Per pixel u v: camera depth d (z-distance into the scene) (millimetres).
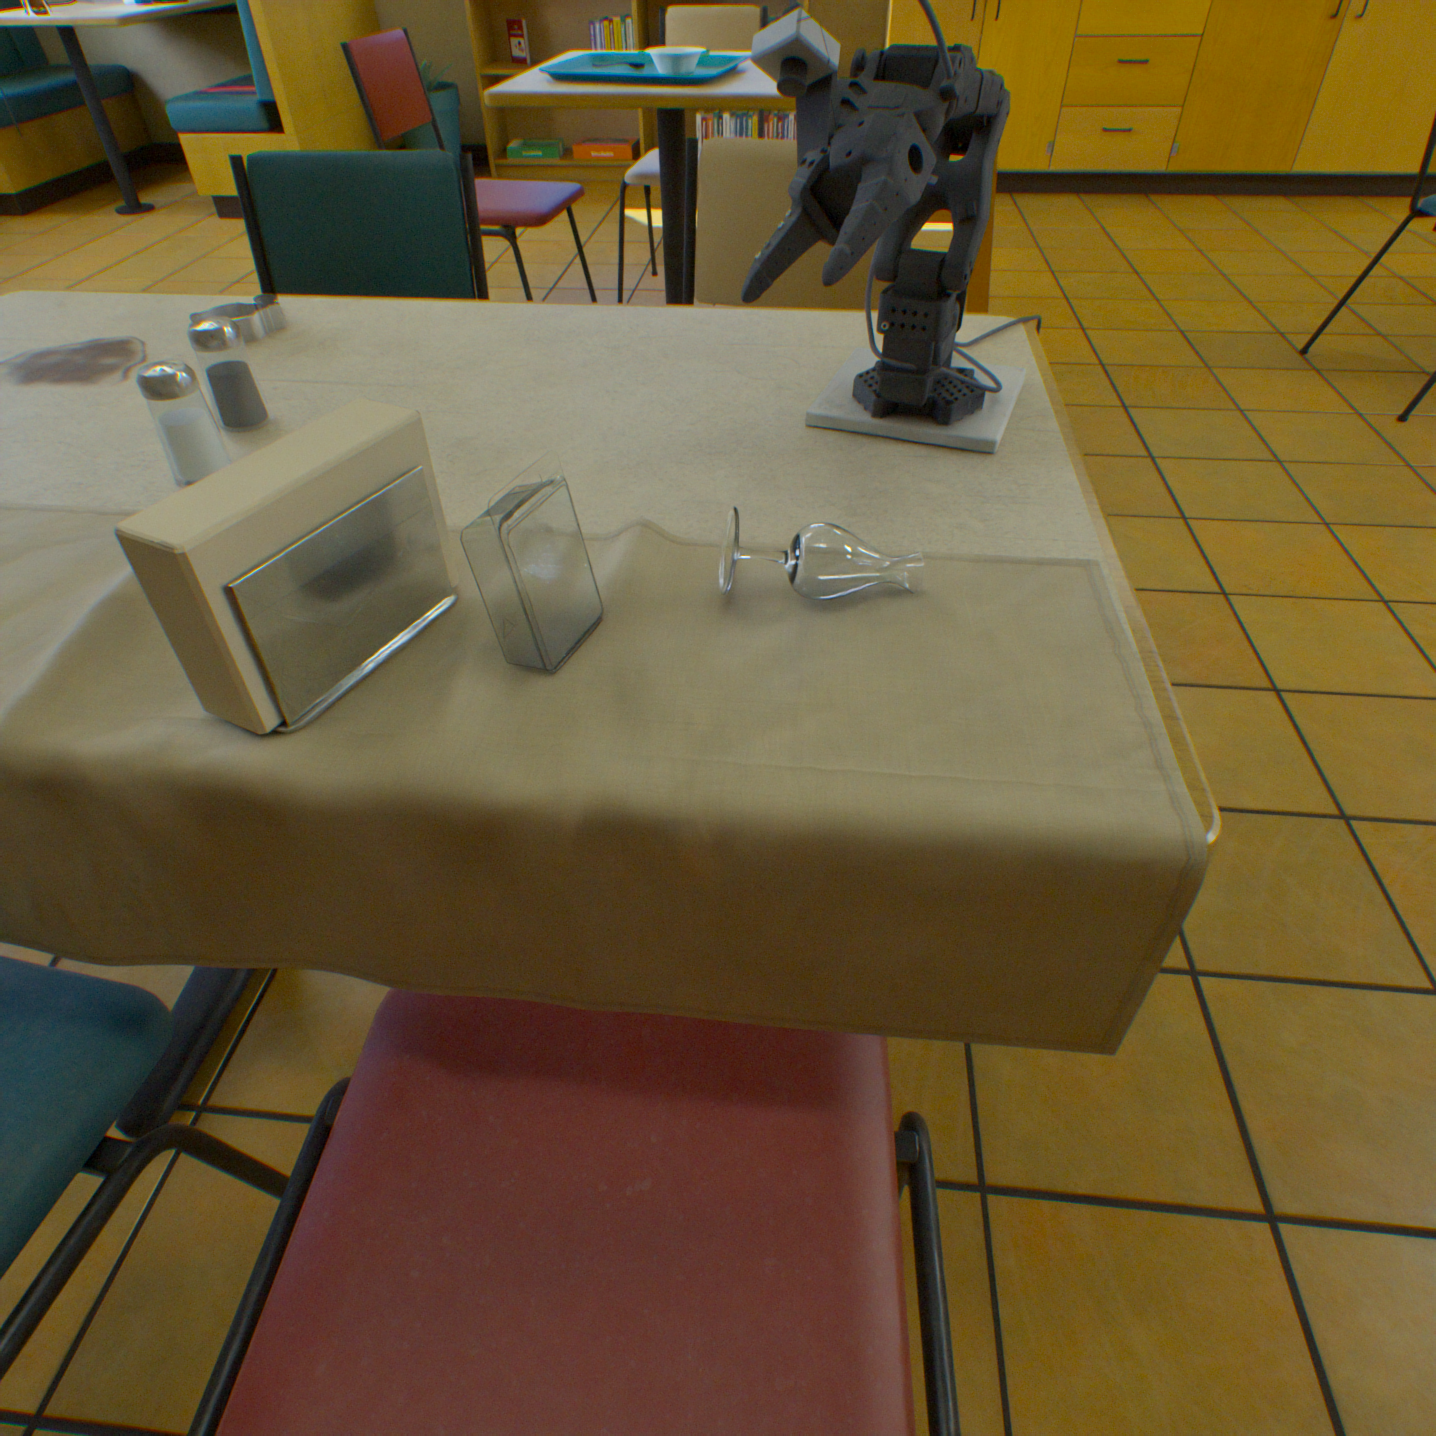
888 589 606
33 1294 609
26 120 4270
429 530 561
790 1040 696
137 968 1275
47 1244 1014
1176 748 493
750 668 546
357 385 875
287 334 980
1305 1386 902
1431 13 3770
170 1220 1030
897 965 517
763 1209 609
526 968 567
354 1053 1176
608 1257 591
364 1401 534
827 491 707
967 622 577
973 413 777
